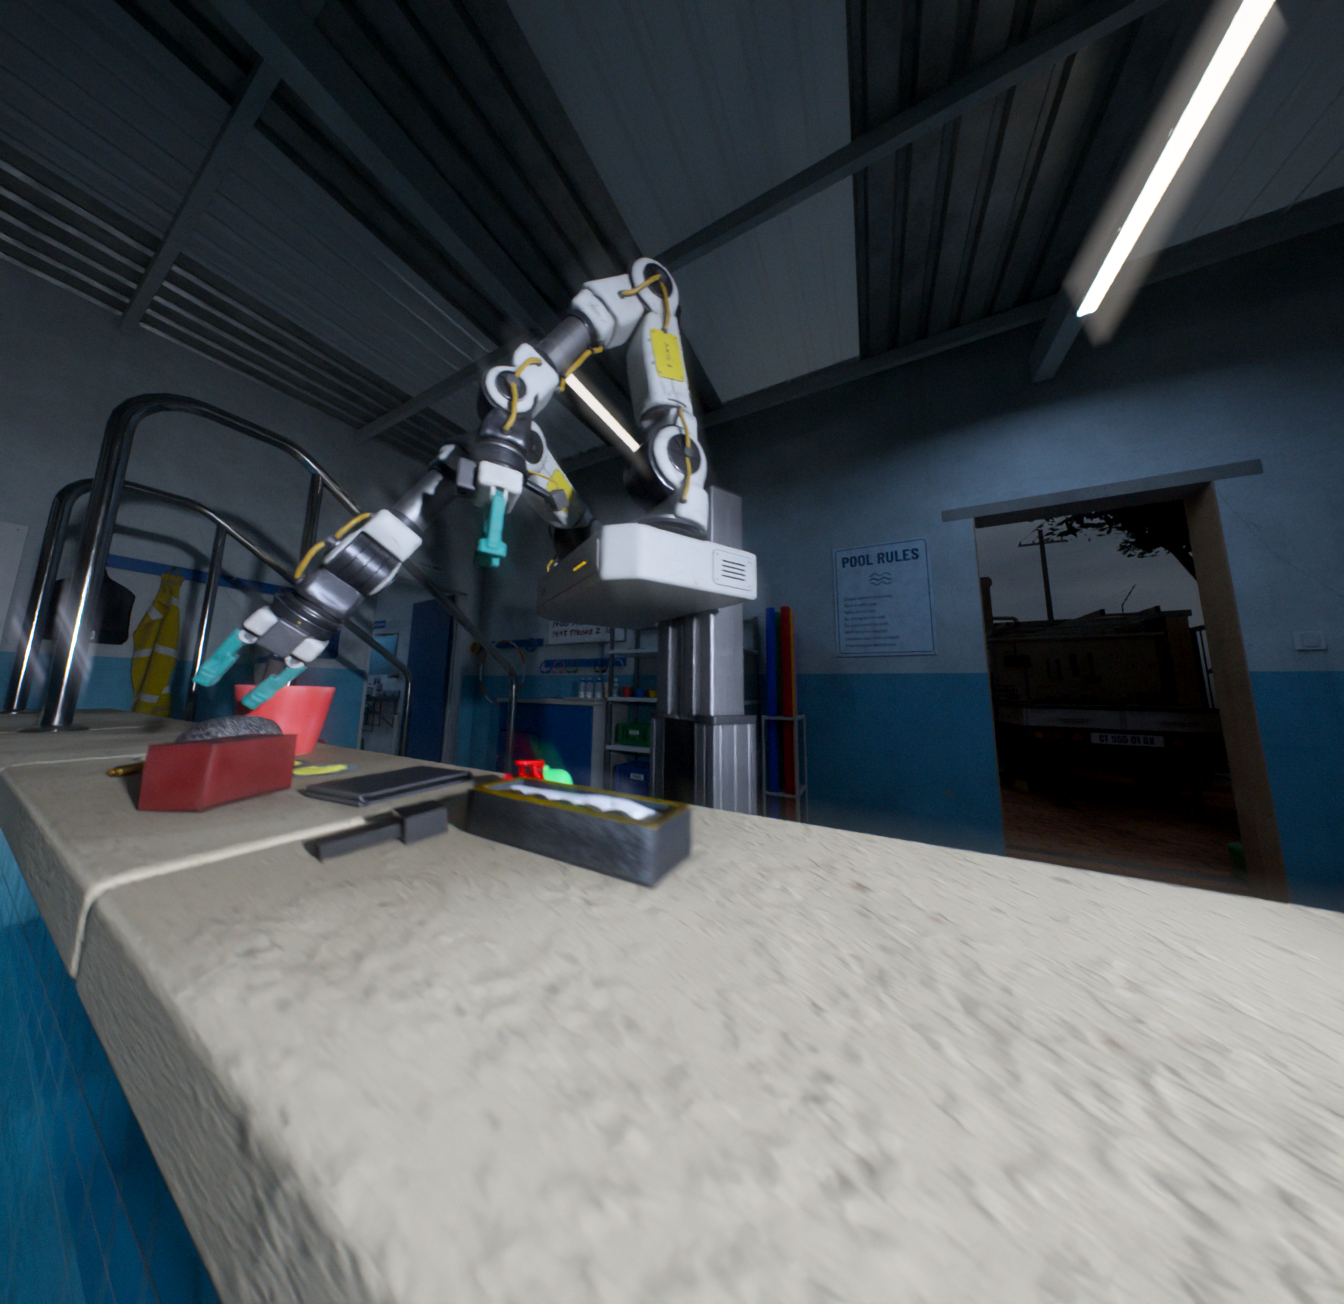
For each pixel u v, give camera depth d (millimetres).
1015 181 1841
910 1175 82
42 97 1613
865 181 1863
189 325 2615
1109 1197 79
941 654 2553
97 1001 165
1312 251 2021
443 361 2939
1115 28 1349
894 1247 71
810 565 3018
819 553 2997
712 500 777
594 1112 93
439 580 4369
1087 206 1935
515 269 2036
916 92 1567
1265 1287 67
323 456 3481
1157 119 1392
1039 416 2467
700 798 715
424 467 4282
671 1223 74
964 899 195
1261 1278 68
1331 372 1943
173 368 2740
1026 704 3697
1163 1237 73
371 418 3529
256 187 1881
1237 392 2083
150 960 146
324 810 315
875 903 189
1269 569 1957
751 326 2596
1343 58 1475
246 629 456
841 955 151
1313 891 1781
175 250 2065
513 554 4666
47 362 2313
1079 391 2390
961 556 2568
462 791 380
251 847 247
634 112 1626
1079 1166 84
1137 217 1573
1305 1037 118
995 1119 93
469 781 422
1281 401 2007
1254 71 1507
